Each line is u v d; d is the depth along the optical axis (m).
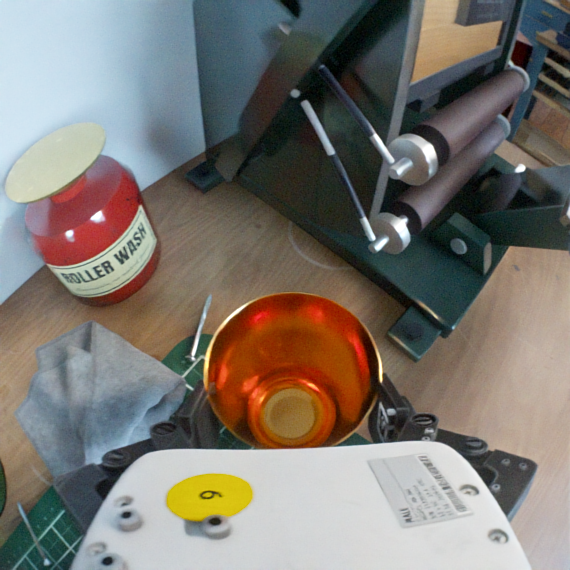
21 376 0.274
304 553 0.055
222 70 0.264
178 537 0.060
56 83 0.229
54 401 0.245
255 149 0.270
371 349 0.169
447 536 0.055
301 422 0.256
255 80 0.247
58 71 0.223
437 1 0.147
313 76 0.197
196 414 0.134
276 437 0.250
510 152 0.430
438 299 0.286
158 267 0.332
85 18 0.204
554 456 0.229
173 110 0.348
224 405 0.181
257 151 0.297
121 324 0.302
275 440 0.248
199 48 0.261
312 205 0.309
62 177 0.207
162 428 0.127
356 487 0.077
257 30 0.196
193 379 0.275
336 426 0.232
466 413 0.258
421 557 0.051
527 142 1.494
